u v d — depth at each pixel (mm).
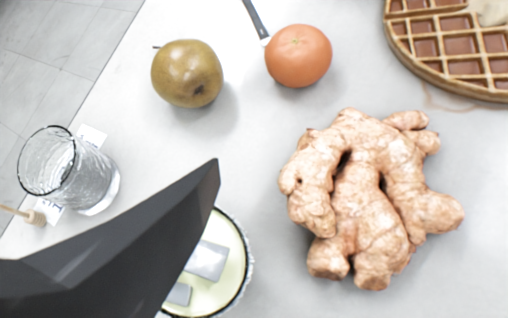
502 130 206
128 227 74
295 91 318
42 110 1711
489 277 184
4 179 1678
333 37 312
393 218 208
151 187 378
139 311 78
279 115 320
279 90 329
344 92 288
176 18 452
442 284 197
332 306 233
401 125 234
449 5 242
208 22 417
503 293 177
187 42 342
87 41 1718
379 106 265
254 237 291
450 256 200
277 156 307
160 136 397
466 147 216
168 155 381
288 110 316
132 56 474
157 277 80
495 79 209
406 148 219
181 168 365
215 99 372
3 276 61
